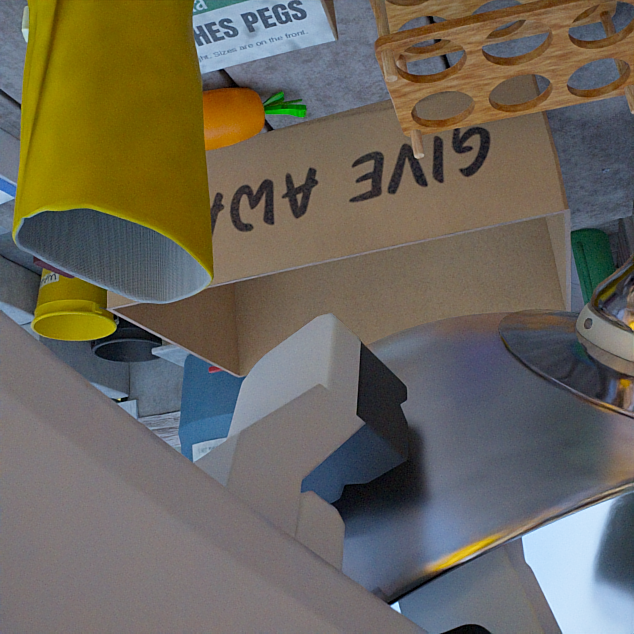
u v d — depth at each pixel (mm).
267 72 511
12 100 512
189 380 2390
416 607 99
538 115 510
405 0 449
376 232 526
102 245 290
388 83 425
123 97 256
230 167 583
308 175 556
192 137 279
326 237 537
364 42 488
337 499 93
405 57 497
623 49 405
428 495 90
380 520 91
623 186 720
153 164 255
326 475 90
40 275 2752
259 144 581
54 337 2644
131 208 243
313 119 572
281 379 93
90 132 244
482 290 753
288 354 97
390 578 86
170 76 276
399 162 534
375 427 86
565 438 92
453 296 761
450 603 96
